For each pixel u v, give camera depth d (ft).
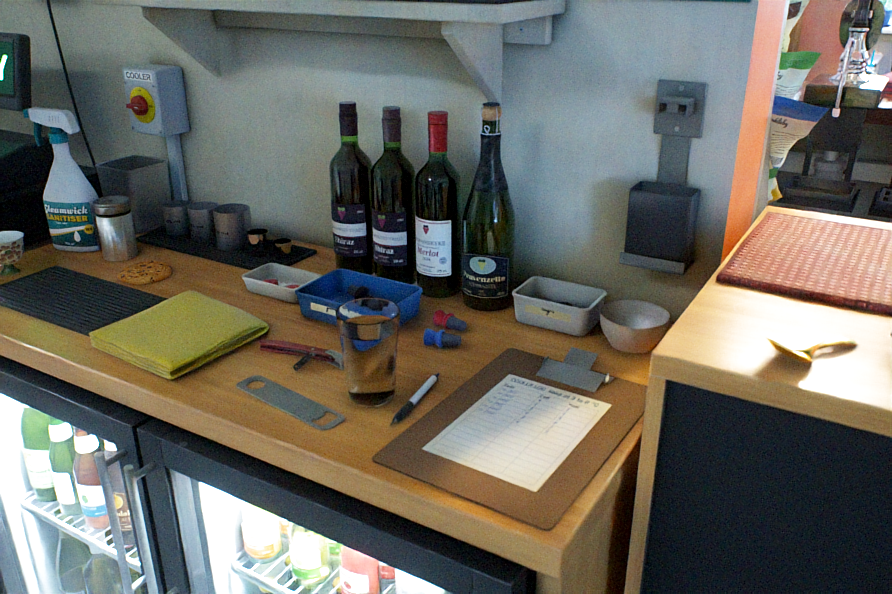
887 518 2.534
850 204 6.723
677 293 3.997
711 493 2.834
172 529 3.657
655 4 3.568
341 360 3.605
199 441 3.419
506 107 4.126
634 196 3.737
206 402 3.372
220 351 3.735
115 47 5.503
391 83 4.439
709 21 3.477
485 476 2.878
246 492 3.246
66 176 4.868
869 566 2.622
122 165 5.487
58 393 3.792
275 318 4.134
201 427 3.341
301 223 5.173
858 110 6.809
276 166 5.111
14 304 4.247
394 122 4.183
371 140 4.648
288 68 4.780
